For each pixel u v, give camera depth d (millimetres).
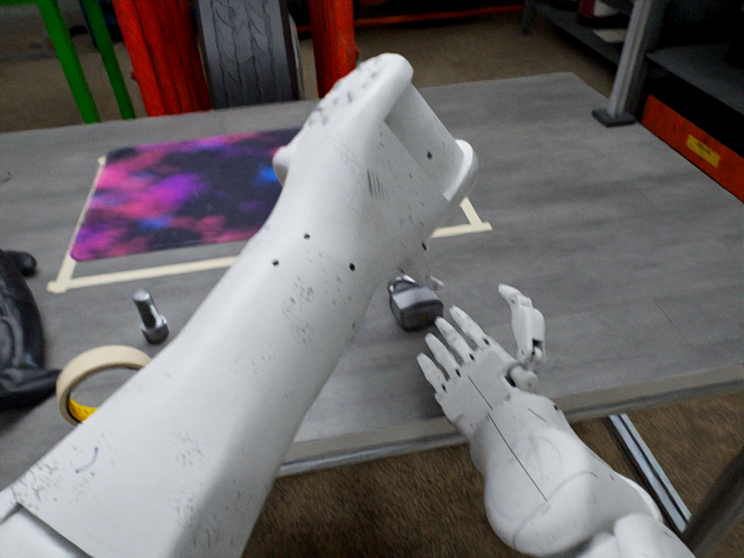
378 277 321
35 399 601
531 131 1062
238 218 870
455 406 482
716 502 943
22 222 889
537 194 891
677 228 807
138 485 227
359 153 310
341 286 293
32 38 4412
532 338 447
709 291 702
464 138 1051
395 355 641
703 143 2288
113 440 239
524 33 3993
